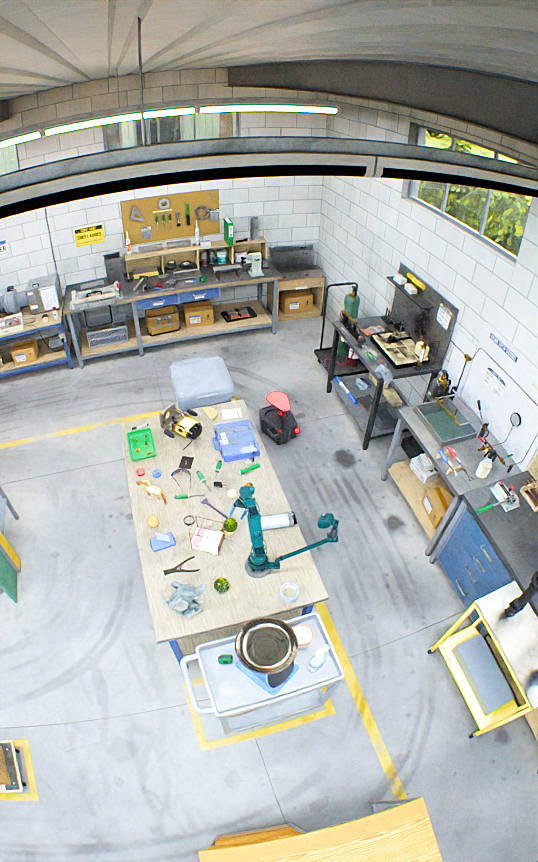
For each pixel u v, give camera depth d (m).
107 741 2.506
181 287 5.076
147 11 0.578
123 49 1.314
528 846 1.736
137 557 3.583
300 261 5.909
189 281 5.163
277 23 0.880
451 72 1.306
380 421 4.337
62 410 4.839
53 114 3.723
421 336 4.145
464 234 3.182
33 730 2.484
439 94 1.438
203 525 2.874
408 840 1.374
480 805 2.086
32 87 2.434
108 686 2.801
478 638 2.739
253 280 5.234
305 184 5.245
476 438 3.384
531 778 2.152
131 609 3.252
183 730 2.611
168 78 3.837
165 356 5.547
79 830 1.993
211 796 2.278
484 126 1.280
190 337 5.584
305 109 3.097
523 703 2.461
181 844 2.009
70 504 3.936
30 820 1.974
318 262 6.076
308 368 5.393
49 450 4.405
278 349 5.665
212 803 2.242
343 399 4.734
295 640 2.043
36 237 4.692
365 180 4.336
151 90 3.890
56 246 4.868
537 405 2.840
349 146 1.028
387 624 3.182
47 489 4.048
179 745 2.531
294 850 1.385
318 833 1.445
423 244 3.749
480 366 3.400
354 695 2.797
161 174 0.951
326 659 2.270
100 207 4.721
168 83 3.883
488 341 3.233
